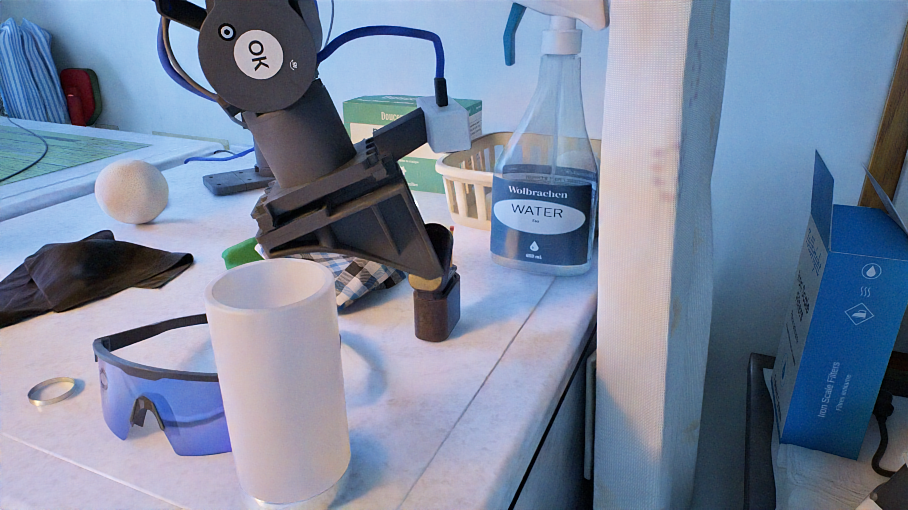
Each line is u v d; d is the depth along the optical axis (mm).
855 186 820
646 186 391
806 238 699
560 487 520
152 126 1303
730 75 831
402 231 427
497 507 336
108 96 1323
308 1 349
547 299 540
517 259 581
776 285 907
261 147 402
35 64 1273
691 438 699
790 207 861
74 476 349
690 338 651
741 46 813
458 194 678
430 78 1008
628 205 405
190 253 609
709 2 455
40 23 1324
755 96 828
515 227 570
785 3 777
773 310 922
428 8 966
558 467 496
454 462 357
